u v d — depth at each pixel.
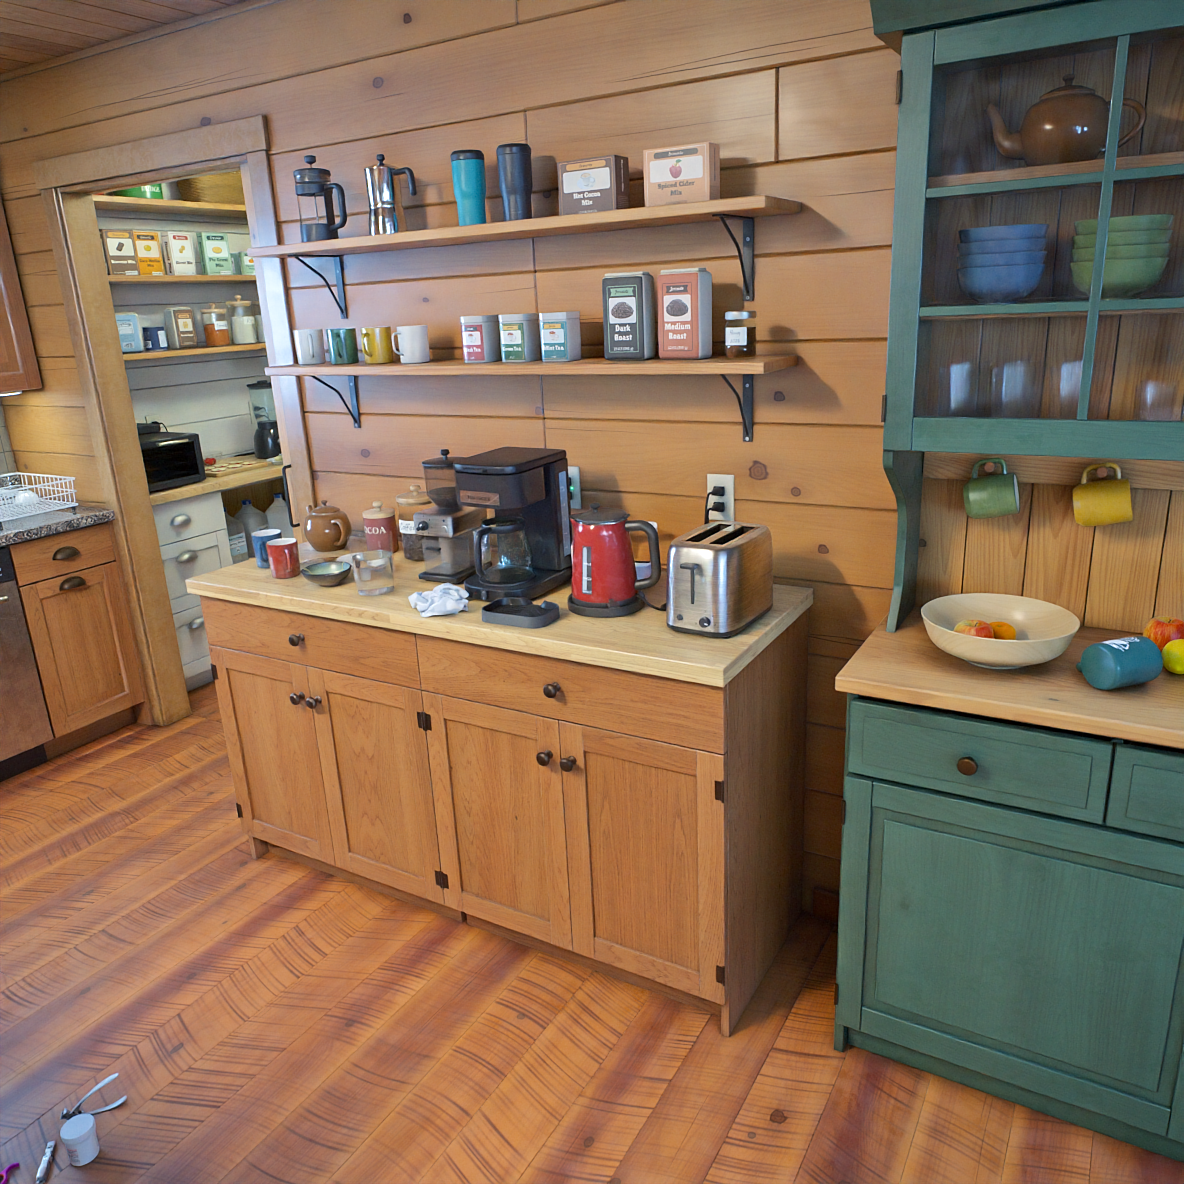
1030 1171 1.750
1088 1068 1.743
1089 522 1.796
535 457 2.194
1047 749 1.611
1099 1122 1.813
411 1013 2.218
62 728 3.544
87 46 2.952
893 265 1.649
